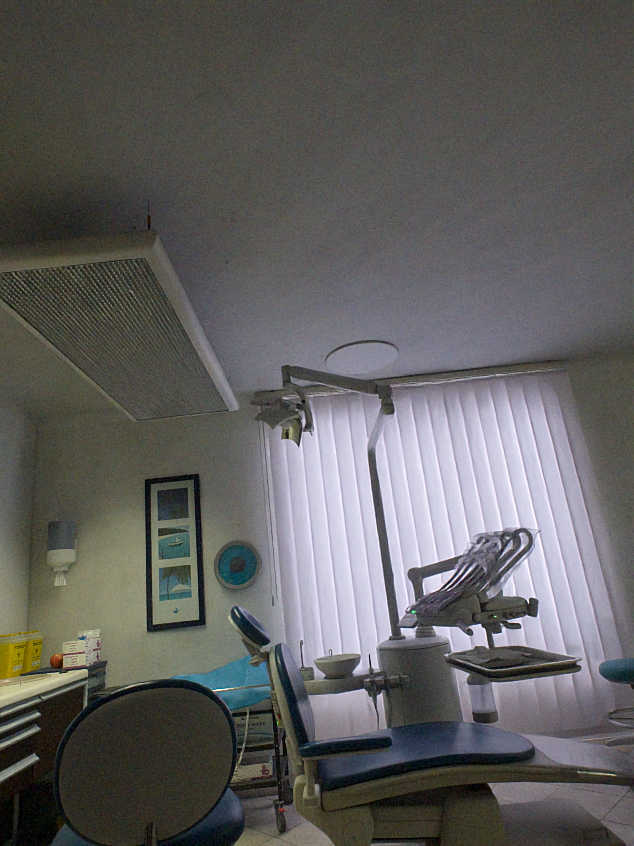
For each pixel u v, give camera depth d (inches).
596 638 126.60
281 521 135.82
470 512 135.54
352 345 122.50
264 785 104.08
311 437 142.48
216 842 44.54
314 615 129.39
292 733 76.59
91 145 63.63
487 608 84.02
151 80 56.62
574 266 101.20
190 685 44.94
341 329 115.65
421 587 111.70
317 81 58.78
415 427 142.05
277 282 95.66
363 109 62.87
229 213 77.31
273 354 123.98
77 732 41.48
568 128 68.92
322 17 52.28
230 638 131.11
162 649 130.72
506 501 136.29
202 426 147.24
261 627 91.95
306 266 91.92
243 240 83.46
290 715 77.56
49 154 64.21
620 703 122.06
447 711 100.67
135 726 42.11
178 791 42.04
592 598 128.71
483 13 53.58
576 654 125.49
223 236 82.04
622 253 98.65
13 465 134.65
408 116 64.50
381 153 69.59
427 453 140.38
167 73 56.06
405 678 99.55
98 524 139.99
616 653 125.48
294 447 141.69
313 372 98.67
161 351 97.57
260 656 87.41
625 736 113.26
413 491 137.36
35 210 72.69
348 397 145.12
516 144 70.58
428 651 103.09
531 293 109.40
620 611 128.03
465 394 144.89
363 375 142.25
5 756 87.80
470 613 82.02
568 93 63.79
